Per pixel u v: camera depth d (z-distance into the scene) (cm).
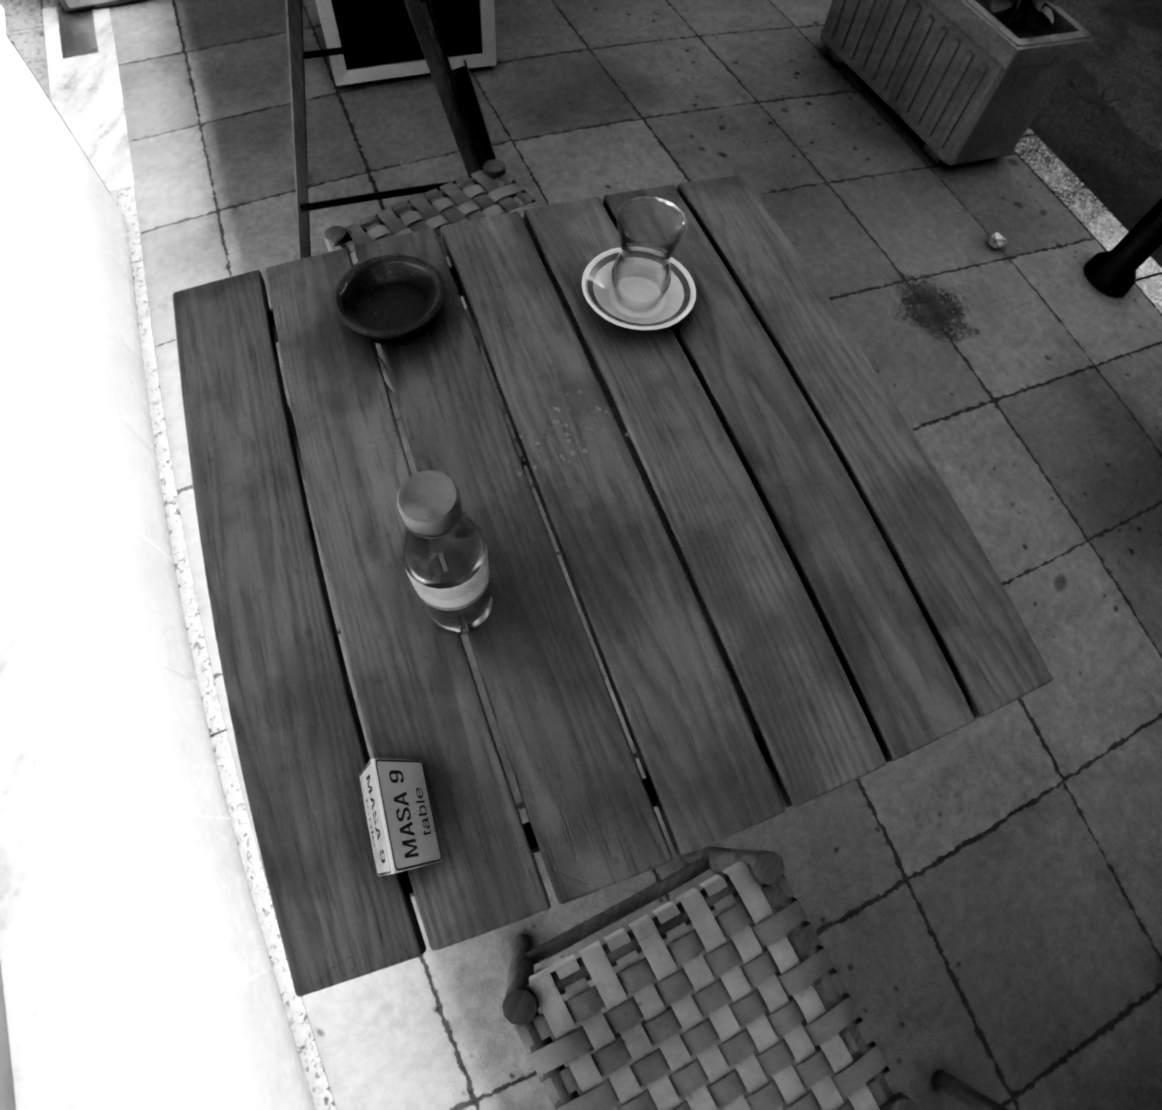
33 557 74.5
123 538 101.8
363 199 119.6
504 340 60.0
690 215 68.7
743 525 54.9
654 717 48.4
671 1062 63.3
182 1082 64.6
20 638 64.1
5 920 54.2
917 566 54.9
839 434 59.3
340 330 59.1
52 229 107.7
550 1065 62.1
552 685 48.6
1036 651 52.9
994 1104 84.7
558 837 44.6
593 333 61.1
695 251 66.6
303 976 39.7
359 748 45.7
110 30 183.7
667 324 59.9
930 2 165.7
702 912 69.1
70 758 68.5
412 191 121.2
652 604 51.6
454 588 40.2
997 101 166.3
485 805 45.0
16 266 91.1
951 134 178.4
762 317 64.1
